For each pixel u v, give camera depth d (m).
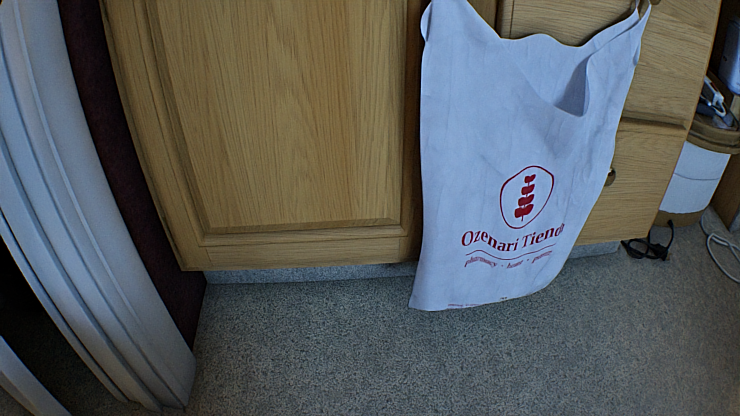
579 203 0.473
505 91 0.394
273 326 0.649
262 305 0.678
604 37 0.367
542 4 0.357
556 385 0.558
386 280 0.720
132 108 0.391
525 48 0.377
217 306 0.672
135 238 0.445
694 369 0.524
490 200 0.471
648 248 0.740
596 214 0.554
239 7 0.343
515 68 0.374
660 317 0.622
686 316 0.613
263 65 0.385
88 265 0.325
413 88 0.418
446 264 0.513
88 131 0.318
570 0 0.351
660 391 0.513
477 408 0.545
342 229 0.543
